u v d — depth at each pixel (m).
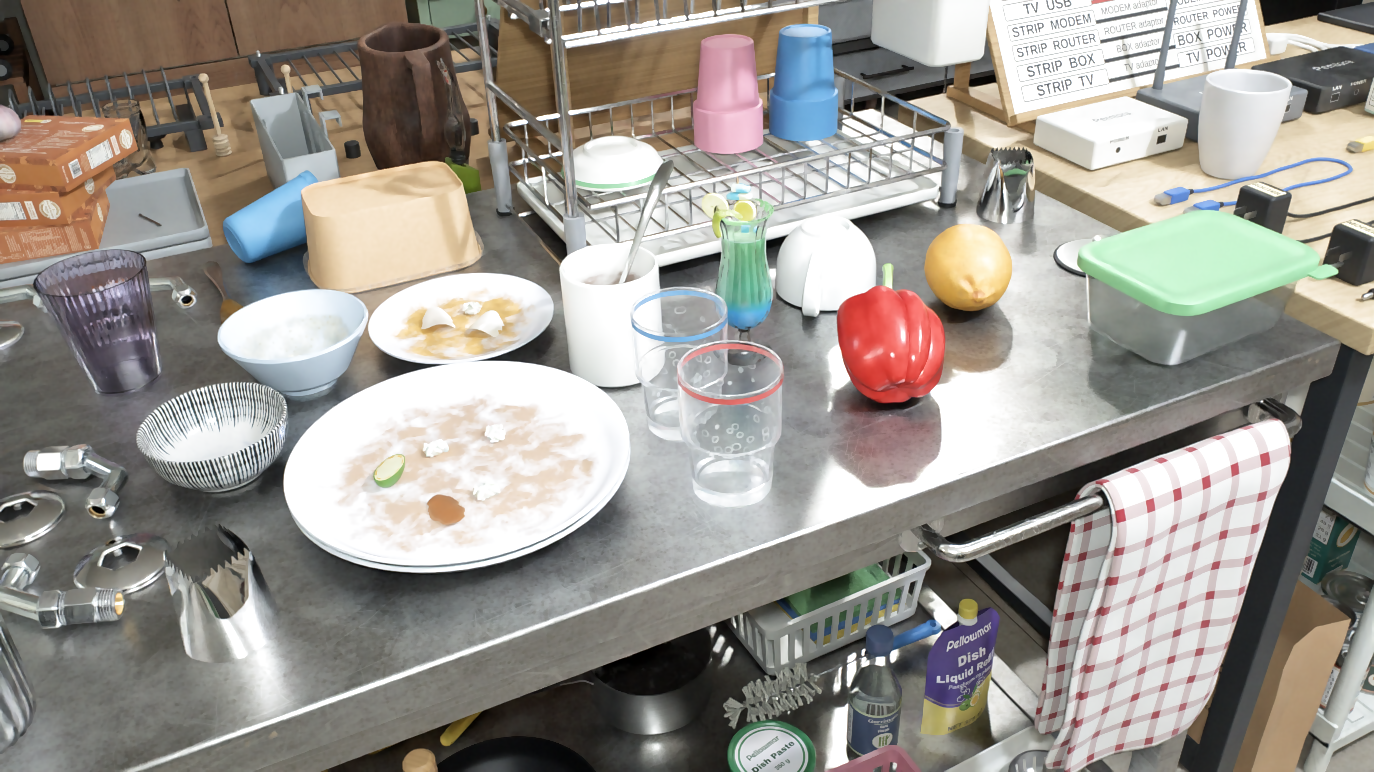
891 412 0.890
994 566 1.673
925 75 3.749
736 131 1.218
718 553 0.757
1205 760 1.347
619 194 1.232
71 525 0.808
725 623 1.600
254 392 0.878
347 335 0.972
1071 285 1.057
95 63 2.923
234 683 0.675
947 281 0.986
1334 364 1.049
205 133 1.626
